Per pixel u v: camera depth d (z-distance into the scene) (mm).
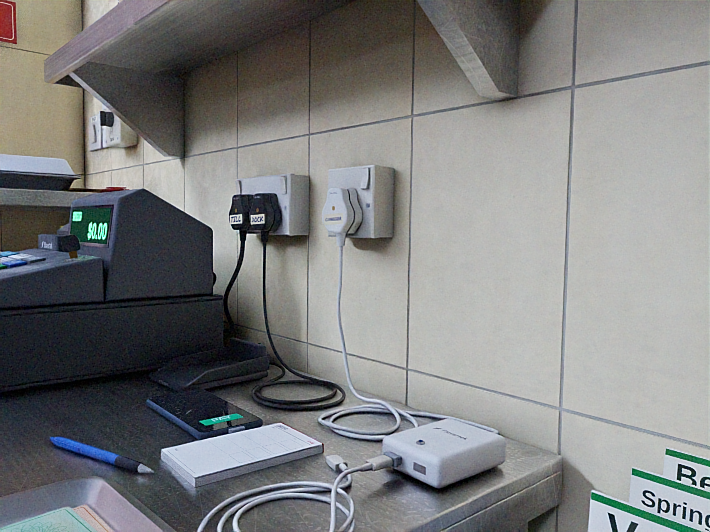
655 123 487
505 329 603
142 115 1079
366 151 751
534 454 552
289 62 869
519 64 580
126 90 1057
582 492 546
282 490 469
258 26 857
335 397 728
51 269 739
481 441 506
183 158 1141
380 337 743
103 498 435
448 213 654
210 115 1054
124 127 1281
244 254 983
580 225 539
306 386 776
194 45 951
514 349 596
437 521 432
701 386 468
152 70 1109
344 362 721
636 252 502
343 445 568
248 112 958
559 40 548
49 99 1520
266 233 842
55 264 763
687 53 467
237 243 1001
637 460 507
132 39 925
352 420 642
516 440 598
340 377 805
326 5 772
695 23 462
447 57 647
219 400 677
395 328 722
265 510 436
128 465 500
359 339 773
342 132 784
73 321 749
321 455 542
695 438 472
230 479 488
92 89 1020
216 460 505
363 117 752
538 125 567
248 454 520
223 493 462
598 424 532
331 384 761
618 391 518
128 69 1057
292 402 696
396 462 492
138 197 804
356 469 472
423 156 679
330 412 656
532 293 578
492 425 619
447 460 471
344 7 773
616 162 512
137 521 396
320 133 821
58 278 744
